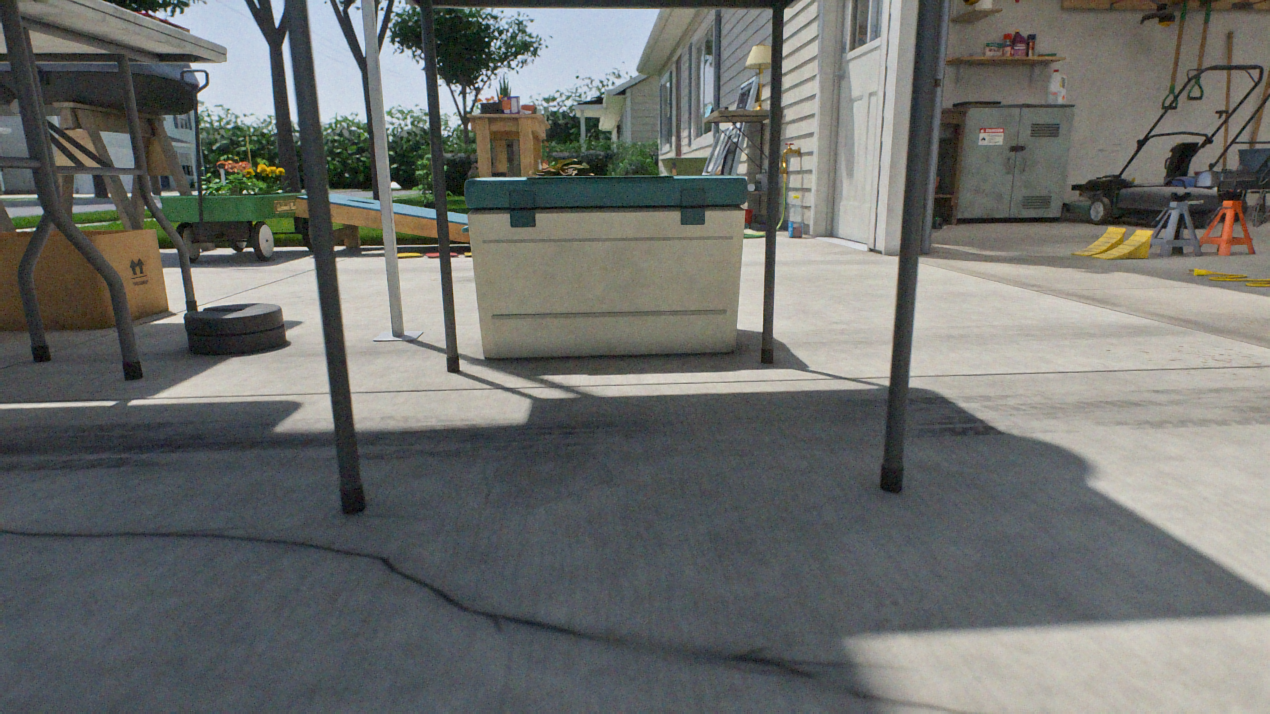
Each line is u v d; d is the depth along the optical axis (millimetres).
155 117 3977
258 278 2909
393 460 981
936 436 1051
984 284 2544
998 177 5843
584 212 1459
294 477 927
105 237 1917
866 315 1988
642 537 762
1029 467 935
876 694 526
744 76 6602
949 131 5686
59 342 1747
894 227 3518
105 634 606
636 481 904
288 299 2368
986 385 1306
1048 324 1842
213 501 859
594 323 1522
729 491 872
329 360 781
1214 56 6153
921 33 746
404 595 659
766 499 849
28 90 1153
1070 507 821
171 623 620
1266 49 6170
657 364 1480
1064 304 2129
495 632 603
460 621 619
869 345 1630
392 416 1166
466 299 2331
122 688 540
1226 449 990
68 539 770
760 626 608
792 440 1041
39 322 1542
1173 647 575
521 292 1493
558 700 523
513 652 577
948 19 3313
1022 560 708
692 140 9957
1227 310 2008
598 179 1447
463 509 831
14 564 720
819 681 540
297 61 708
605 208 1467
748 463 958
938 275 2792
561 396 1266
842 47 4331
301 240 4426
